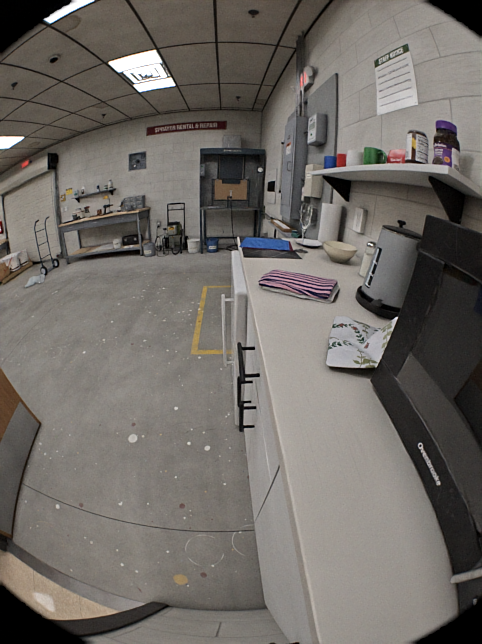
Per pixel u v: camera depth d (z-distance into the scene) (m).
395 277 0.477
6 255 3.836
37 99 0.864
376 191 0.795
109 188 3.619
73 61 0.576
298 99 1.295
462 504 0.098
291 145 1.479
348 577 0.098
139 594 0.320
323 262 0.881
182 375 1.526
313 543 0.141
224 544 0.634
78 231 4.041
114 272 3.256
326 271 0.787
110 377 1.433
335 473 0.211
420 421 0.200
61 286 2.816
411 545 0.109
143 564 0.475
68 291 2.654
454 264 0.160
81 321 2.020
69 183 3.428
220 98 2.609
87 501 0.670
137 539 0.582
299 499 0.187
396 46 0.254
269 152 2.945
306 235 1.688
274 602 0.224
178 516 0.730
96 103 1.805
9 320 1.918
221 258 3.838
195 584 0.437
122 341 1.797
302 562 0.125
